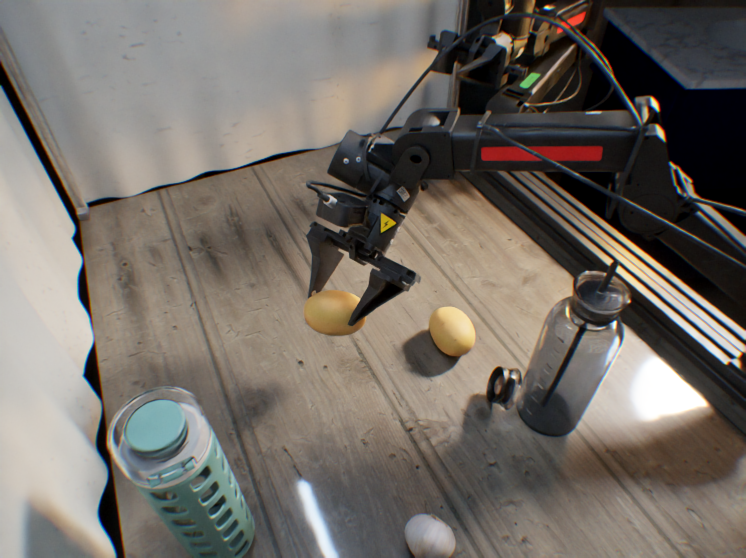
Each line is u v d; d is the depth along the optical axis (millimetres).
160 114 964
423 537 521
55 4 782
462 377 727
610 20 1595
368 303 622
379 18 1038
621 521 585
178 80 953
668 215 523
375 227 624
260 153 1124
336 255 687
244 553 553
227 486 467
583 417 681
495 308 820
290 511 595
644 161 492
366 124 1193
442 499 604
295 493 610
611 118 517
